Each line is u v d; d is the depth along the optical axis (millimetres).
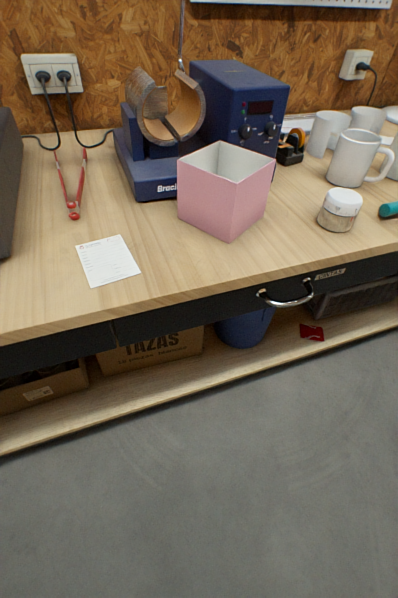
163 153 604
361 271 617
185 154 630
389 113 1004
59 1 660
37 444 874
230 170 556
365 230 547
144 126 546
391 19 921
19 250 472
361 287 1103
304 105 1018
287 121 918
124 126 611
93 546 832
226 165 556
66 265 452
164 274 446
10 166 556
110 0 686
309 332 1139
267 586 790
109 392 954
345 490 946
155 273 447
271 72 909
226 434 1049
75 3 670
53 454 985
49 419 889
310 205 601
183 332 934
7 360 444
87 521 869
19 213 544
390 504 925
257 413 1104
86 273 441
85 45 724
